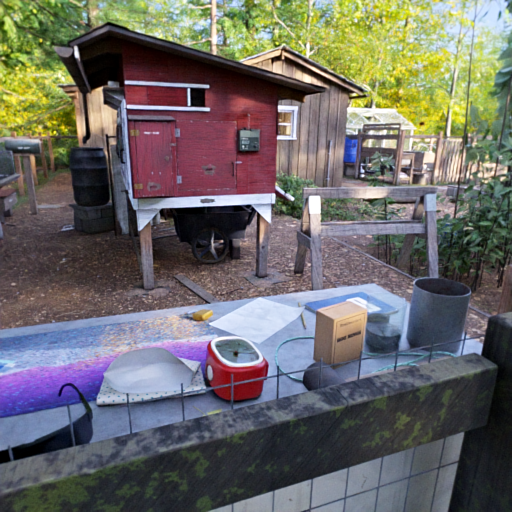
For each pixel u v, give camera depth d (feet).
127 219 17.631
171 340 2.842
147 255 10.953
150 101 9.714
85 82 12.424
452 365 1.561
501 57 14.086
